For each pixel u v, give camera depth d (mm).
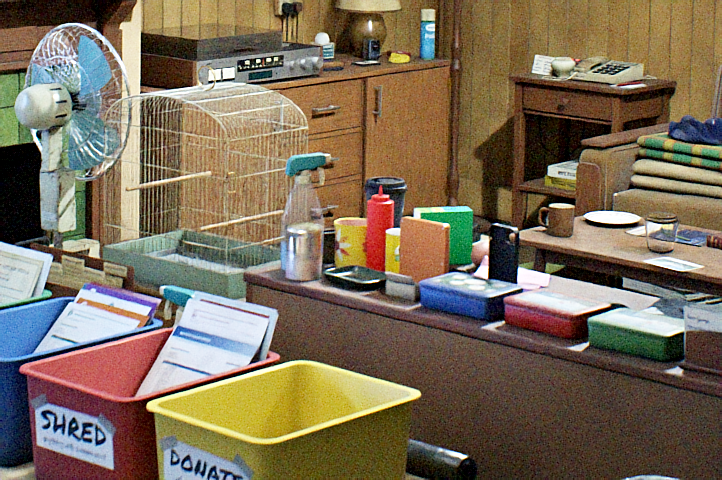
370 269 4189
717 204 6848
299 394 3615
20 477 3601
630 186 7215
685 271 5719
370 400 3512
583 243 6054
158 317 6591
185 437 3296
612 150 7151
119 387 3738
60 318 4016
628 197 7036
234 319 3741
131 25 6880
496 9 8506
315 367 3603
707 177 6918
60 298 4062
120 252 4581
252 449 3186
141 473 3429
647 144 7118
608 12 8120
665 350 3577
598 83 7773
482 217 8590
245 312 3734
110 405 3406
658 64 7968
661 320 3673
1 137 6483
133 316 3914
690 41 7860
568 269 7645
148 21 7405
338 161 7529
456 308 3892
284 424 3593
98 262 4263
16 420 3645
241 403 3512
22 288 4143
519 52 8437
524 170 8460
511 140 8495
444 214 4308
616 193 7110
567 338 3723
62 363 3633
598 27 8154
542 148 8386
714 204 6851
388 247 4161
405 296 4017
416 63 7838
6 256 4213
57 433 3513
